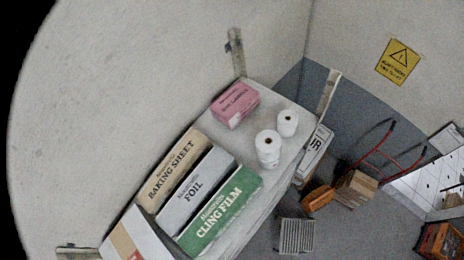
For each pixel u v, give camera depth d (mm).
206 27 485
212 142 699
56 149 252
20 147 137
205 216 521
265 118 732
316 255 1891
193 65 553
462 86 615
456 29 423
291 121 635
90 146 358
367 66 1046
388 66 931
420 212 1993
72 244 363
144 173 629
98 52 253
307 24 1030
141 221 513
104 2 184
